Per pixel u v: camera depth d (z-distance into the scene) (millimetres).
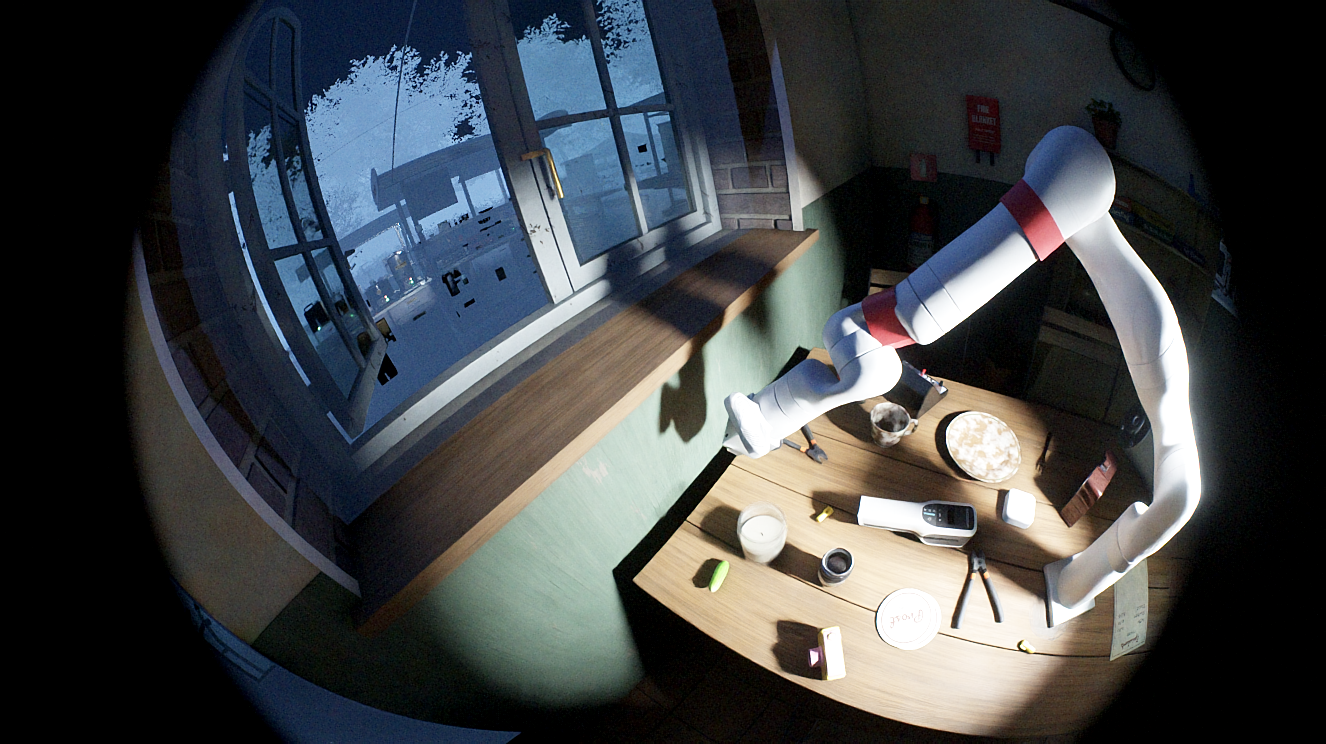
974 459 498
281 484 185
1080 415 1006
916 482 519
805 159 804
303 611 128
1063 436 429
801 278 913
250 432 161
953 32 761
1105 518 231
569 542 452
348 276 622
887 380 307
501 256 3511
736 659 822
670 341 523
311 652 111
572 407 436
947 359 1737
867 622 350
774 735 554
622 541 552
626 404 442
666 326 565
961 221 1343
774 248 783
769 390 441
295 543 150
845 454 622
